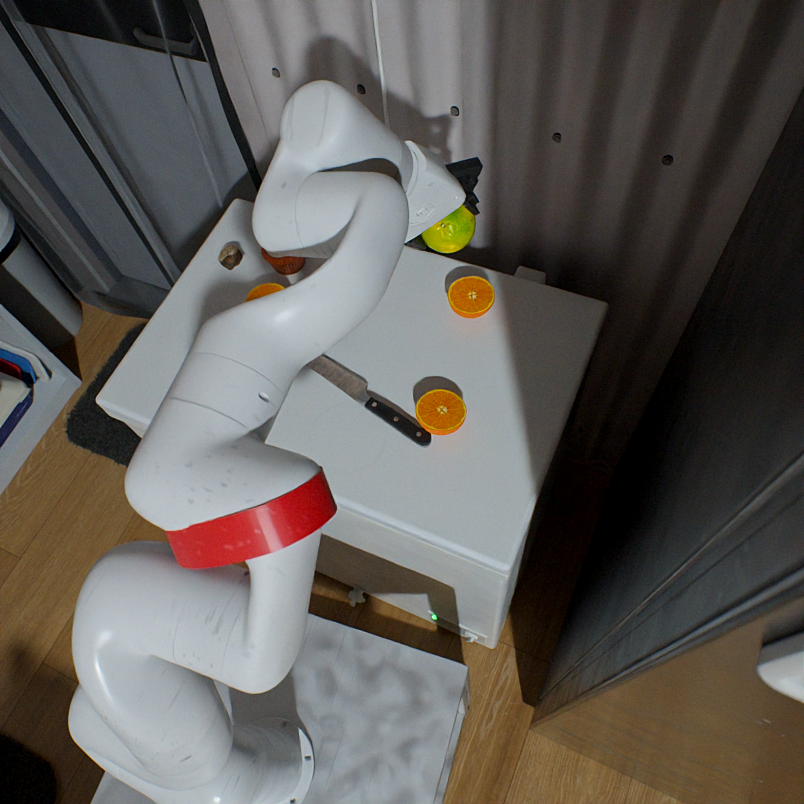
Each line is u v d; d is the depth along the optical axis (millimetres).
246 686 512
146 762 585
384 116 1016
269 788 820
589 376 1475
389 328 1098
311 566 520
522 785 1506
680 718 580
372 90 1039
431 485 967
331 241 585
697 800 1214
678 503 578
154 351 1128
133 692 537
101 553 1866
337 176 583
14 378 1984
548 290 1097
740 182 910
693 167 912
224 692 1030
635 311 1216
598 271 1169
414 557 1115
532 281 1112
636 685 538
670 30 772
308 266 1175
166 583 528
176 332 1141
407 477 977
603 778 1495
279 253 633
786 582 263
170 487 481
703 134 865
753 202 808
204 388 509
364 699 1004
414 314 1105
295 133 598
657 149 924
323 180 585
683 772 925
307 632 1057
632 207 1019
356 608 1722
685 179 935
